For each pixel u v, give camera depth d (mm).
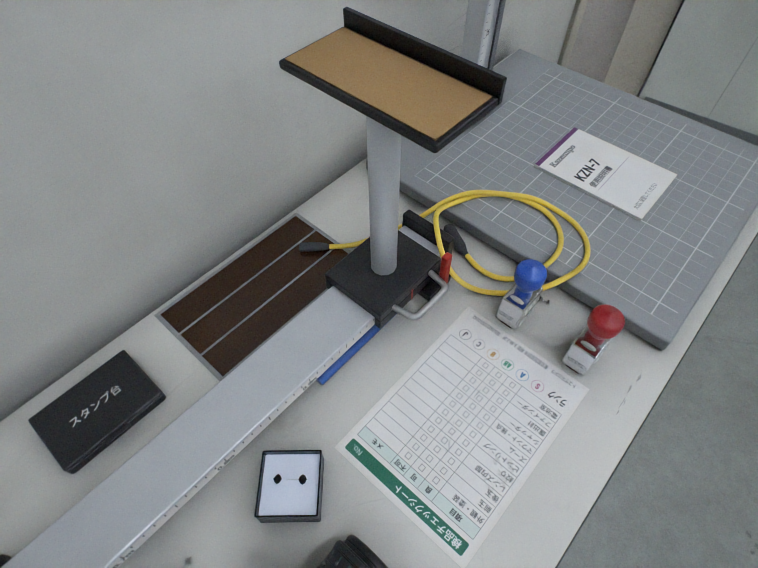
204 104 466
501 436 460
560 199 612
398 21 609
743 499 1158
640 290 531
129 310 536
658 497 1161
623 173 633
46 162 387
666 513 1141
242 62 472
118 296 514
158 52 406
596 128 695
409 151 668
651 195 609
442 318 537
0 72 333
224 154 517
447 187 626
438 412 474
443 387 489
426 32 664
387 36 371
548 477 439
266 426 451
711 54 1564
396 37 366
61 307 469
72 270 456
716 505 1150
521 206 605
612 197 607
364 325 498
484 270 565
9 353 454
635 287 533
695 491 1169
